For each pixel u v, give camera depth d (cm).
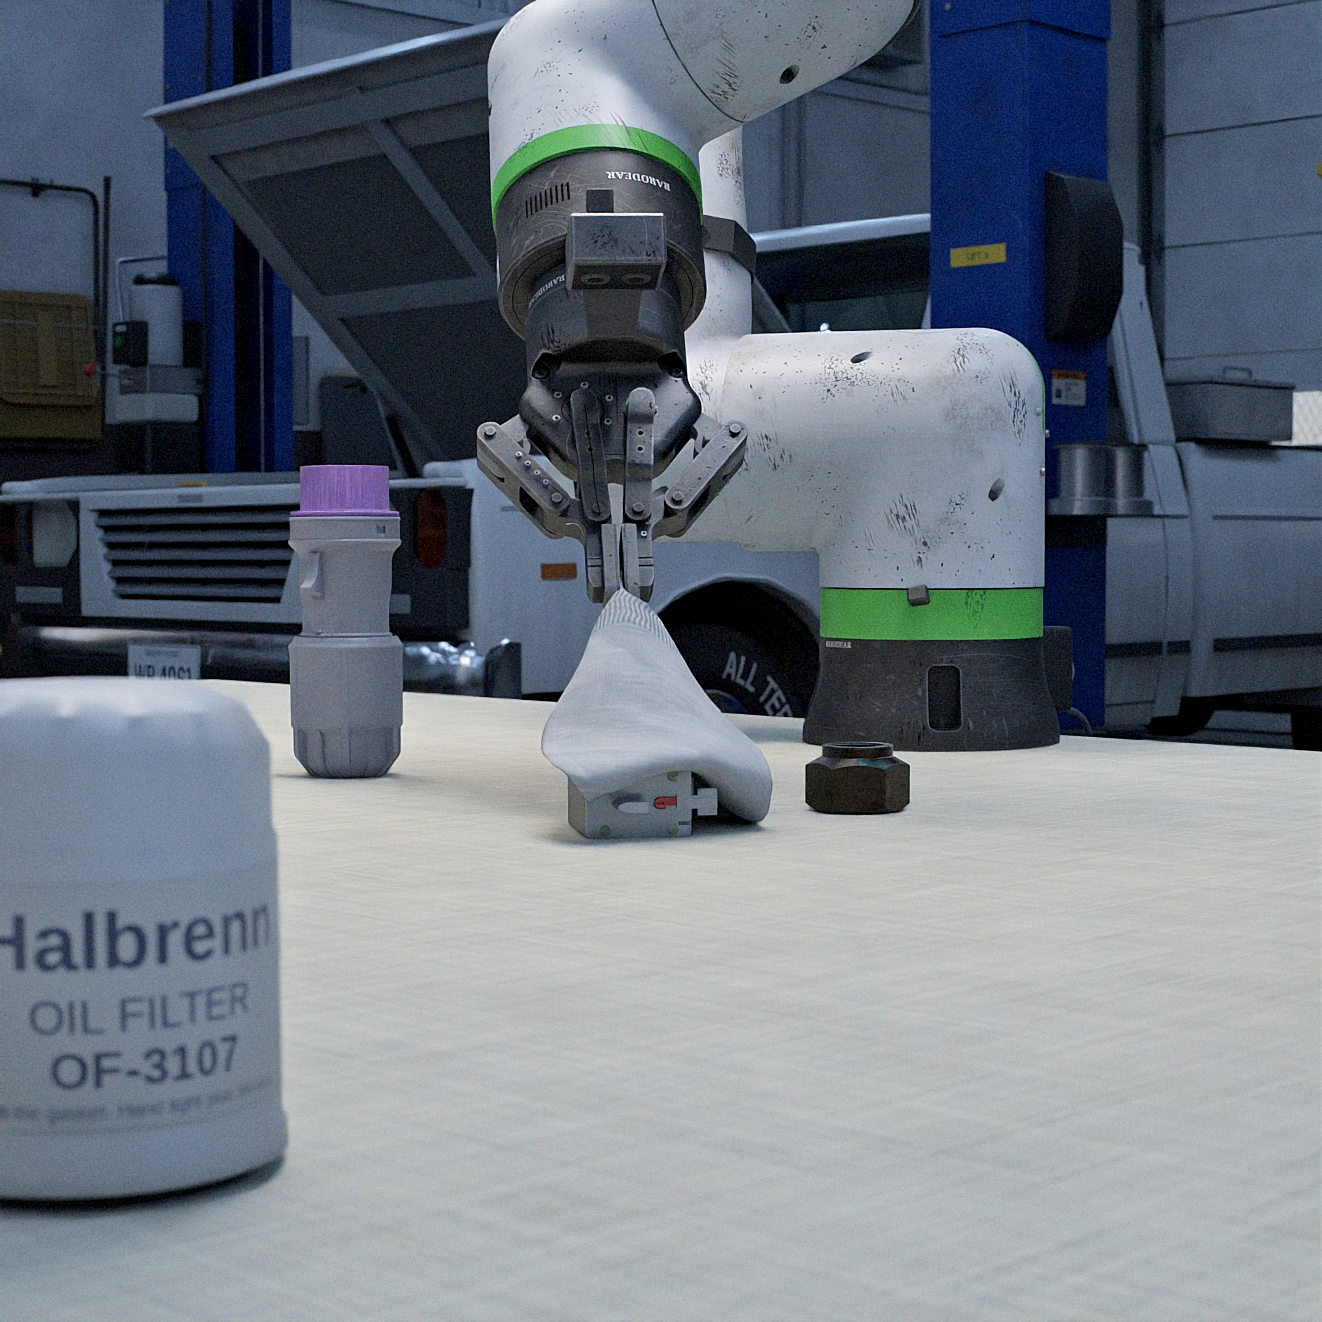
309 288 669.3
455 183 594.7
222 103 620.6
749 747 100.1
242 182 646.3
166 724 43.0
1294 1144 47.3
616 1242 40.9
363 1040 57.9
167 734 42.9
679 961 68.9
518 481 107.4
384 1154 46.9
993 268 512.5
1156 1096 51.6
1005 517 139.2
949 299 521.5
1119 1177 45.0
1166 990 63.9
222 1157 43.5
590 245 103.3
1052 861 90.2
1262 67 1112.0
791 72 114.7
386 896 81.8
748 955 69.9
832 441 139.6
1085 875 86.3
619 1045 57.3
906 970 67.3
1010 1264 39.5
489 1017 60.7
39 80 774.5
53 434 778.6
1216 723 1147.1
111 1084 42.3
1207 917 76.4
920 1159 46.5
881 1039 57.9
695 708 100.7
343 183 620.9
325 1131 48.8
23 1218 42.2
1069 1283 38.5
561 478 147.5
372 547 122.3
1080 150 517.4
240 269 758.6
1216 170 1132.9
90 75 787.7
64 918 41.9
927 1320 36.7
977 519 138.4
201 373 728.2
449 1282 38.7
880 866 89.1
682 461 143.3
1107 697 654.9
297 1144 47.7
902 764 107.1
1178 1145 47.3
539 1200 43.6
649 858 91.6
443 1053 56.4
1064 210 505.8
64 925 41.9
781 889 83.2
